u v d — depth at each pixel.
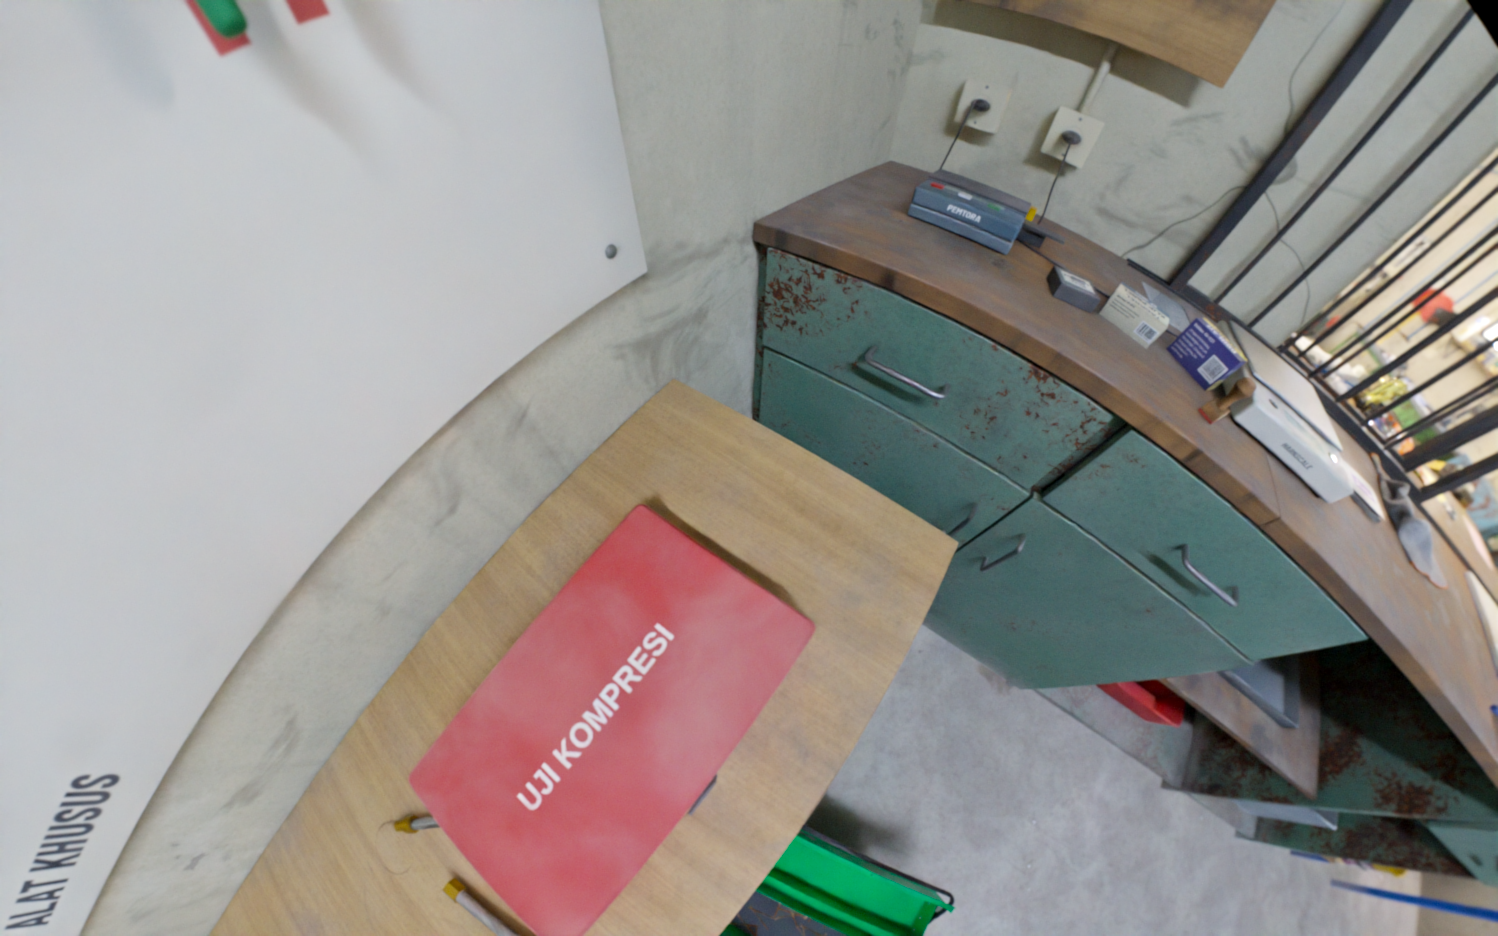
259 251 0.102
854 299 0.451
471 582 0.384
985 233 0.413
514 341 0.272
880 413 0.582
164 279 0.072
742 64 0.259
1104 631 0.561
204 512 0.127
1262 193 0.238
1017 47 0.338
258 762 0.209
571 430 0.412
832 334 0.520
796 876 0.701
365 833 0.254
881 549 0.395
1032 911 0.705
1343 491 0.202
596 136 0.210
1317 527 0.219
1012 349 0.362
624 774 0.240
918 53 0.430
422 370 0.219
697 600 0.299
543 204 0.218
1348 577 0.187
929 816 0.878
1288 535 0.228
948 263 0.396
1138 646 0.518
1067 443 0.394
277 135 0.079
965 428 0.492
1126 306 0.334
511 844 0.212
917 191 0.424
